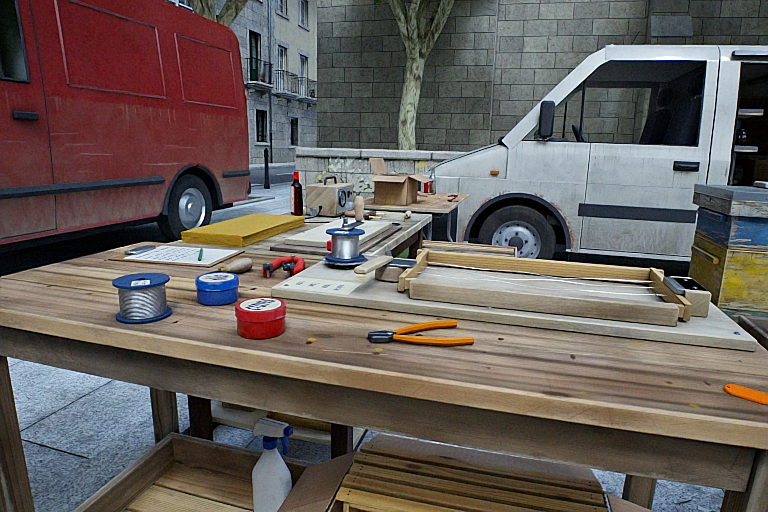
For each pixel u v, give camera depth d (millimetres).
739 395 525
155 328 684
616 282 931
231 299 800
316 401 645
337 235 951
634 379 566
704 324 705
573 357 624
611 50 3637
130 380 730
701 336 665
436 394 558
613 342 678
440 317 765
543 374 575
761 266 1900
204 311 760
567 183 3818
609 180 3729
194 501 1172
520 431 575
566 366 598
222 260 1084
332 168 7755
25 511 908
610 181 3729
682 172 3577
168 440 1276
